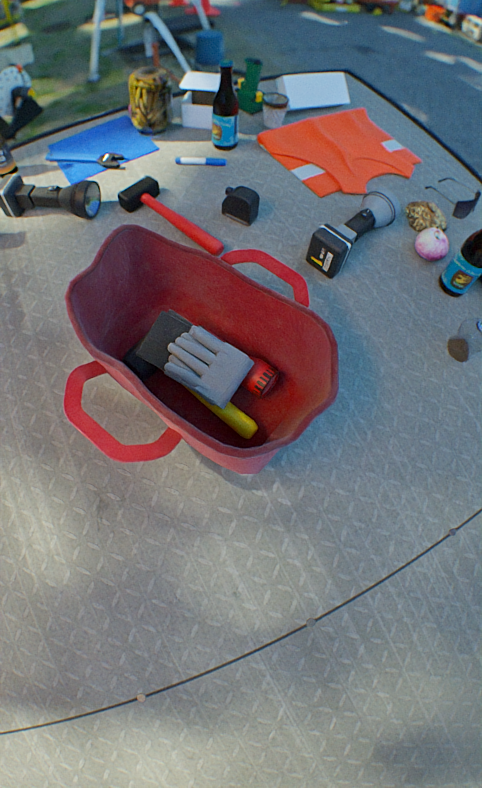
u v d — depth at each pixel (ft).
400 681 1.671
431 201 3.016
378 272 2.671
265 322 2.162
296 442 2.197
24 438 2.186
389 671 1.699
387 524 2.016
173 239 2.759
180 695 1.669
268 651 1.766
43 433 2.200
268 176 3.053
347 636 1.787
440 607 1.823
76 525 2.005
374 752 1.504
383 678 1.685
